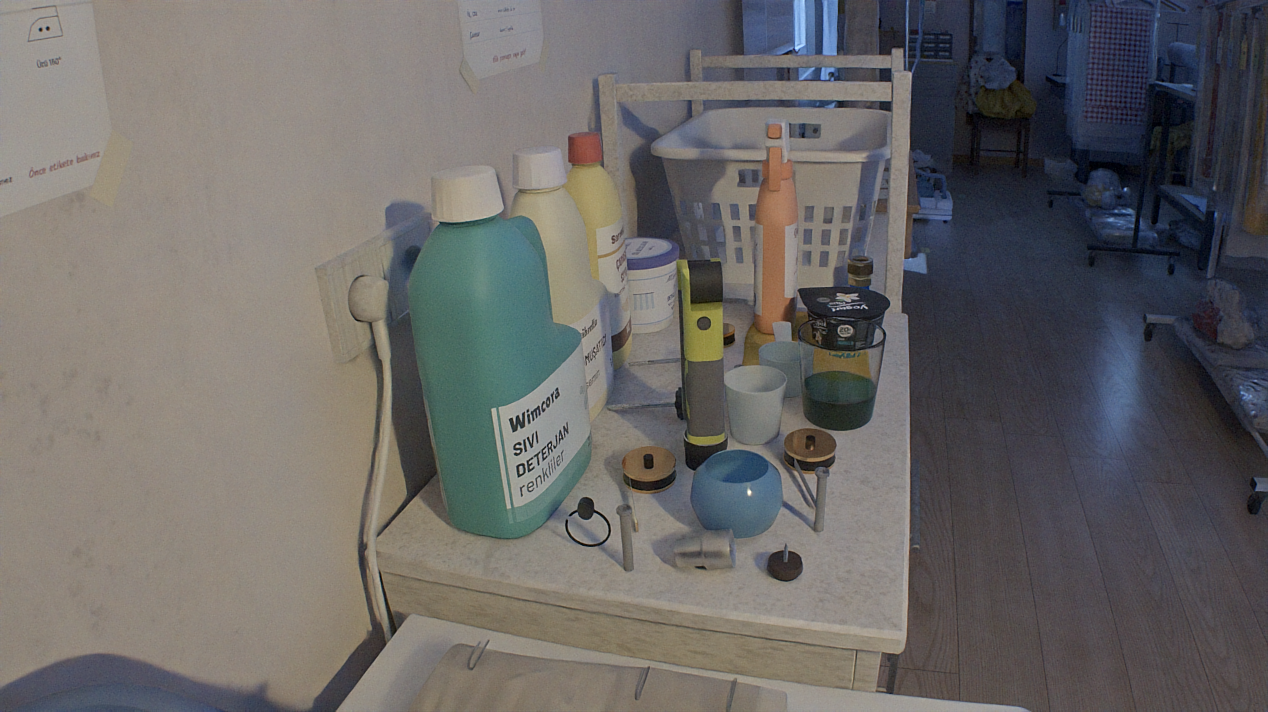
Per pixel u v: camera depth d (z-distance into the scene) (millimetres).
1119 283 3677
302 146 578
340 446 652
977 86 5914
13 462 361
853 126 1548
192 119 470
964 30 5987
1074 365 2892
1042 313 3376
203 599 503
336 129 615
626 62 1290
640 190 1412
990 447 2414
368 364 685
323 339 623
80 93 384
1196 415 2477
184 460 487
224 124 498
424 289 587
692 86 1098
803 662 593
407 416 750
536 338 635
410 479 761
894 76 1012
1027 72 5968
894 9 6082
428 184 756
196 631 496
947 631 1718
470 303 579
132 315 439
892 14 6103
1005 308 3449
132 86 420
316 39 578
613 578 619
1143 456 2285
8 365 357
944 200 4688
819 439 753
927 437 2498
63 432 394
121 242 427
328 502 639
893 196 1076
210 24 472
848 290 997
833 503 692
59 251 384
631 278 1022
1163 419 2475
